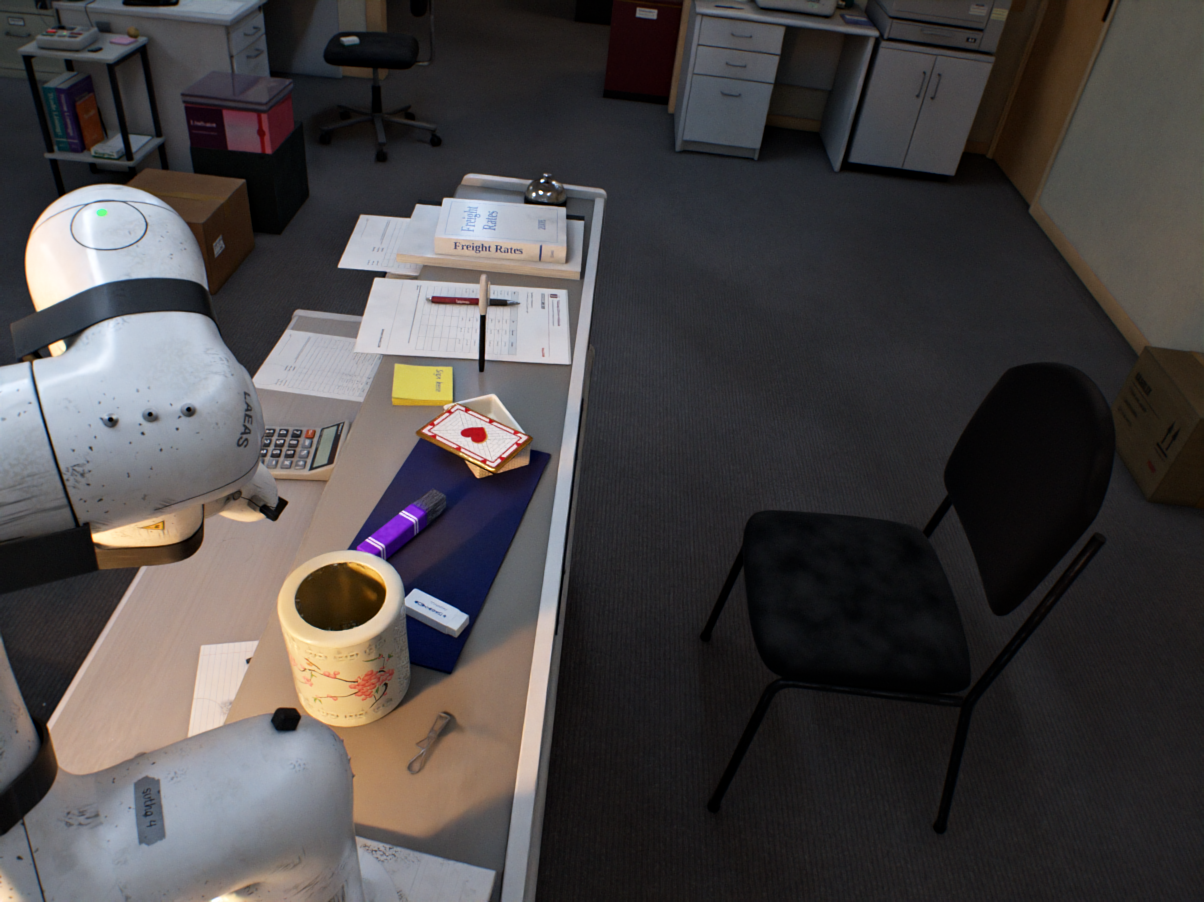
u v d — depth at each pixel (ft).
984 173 17.166
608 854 6.038
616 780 6.474
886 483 9.450
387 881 1.987
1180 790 6.856
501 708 2.713
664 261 12.860
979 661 7.683
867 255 13.728
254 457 1.345
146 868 1.337
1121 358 12.085
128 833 1.340
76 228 1.308
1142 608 8.381
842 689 5.541
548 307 4.552
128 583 7.391
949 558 8.652
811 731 6.966
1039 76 16.136
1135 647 7.985
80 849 1.306
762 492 9.132
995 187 16.639
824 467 9.553
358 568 2.642
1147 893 6.171
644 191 14.730
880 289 12.891
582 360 4.191
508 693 2.758
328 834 1.510
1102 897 6.121
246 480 1.368
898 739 6.985
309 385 5.716
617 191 14.617
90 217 1.319
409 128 15.862
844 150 16.032
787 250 13.564
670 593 7.938
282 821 1.436
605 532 8.451
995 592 5.204
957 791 6.674
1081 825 6.544
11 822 1.220
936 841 6.342
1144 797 6.779
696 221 14.030
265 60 13.463
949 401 10.800
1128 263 12.724
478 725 2.659
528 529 3.320
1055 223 14.955
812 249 13.684
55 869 1.275
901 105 15.548
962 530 8.991
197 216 10.501
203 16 11.963
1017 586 5.018
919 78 15.249
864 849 6.244
